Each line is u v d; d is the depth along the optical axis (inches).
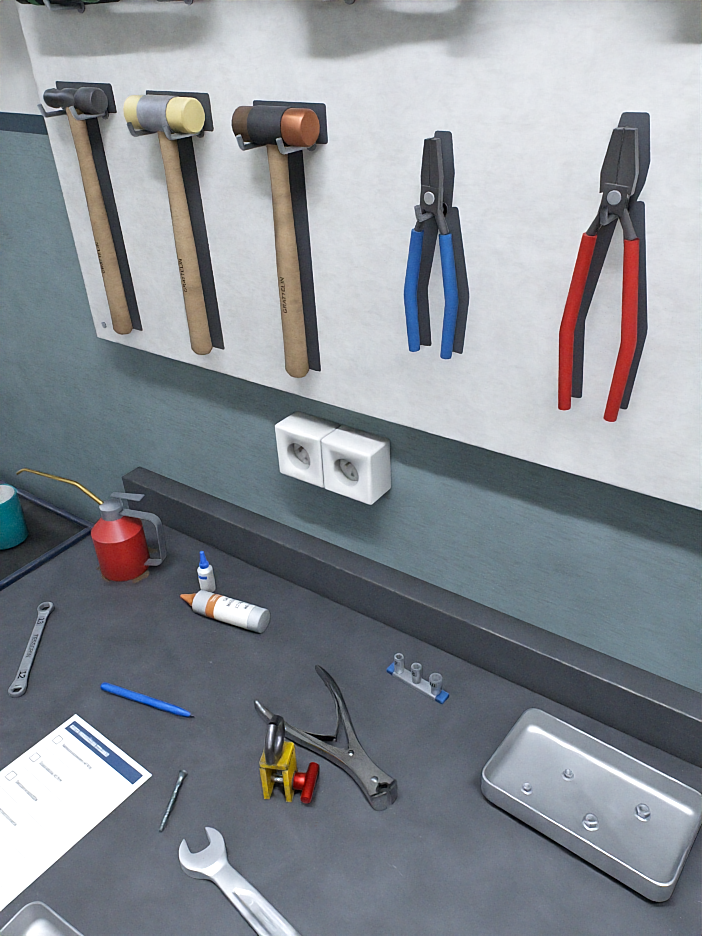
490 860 30.80
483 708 37.18
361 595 42.34
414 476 38.07
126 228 40.00
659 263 25.34
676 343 26.20
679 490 28.61
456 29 25.75
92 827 32.81
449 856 31.01
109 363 49.11
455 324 30.11
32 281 49.91
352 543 43.23
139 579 46.65
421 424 34.40
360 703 37.76
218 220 35.95
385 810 32.83
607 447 29.51
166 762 35.40
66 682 39.86
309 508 44.04
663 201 24.43
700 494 28.20
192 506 48.24
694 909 28.96
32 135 43.20
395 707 37.46
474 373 31.50
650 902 29.22
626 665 35.49
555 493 33.62
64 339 50.87
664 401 27.37
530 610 37.65
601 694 35.32
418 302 31.50
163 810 33.34
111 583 46.46
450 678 38.86
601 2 22.99
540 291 28.19
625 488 29.89
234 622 42.17
